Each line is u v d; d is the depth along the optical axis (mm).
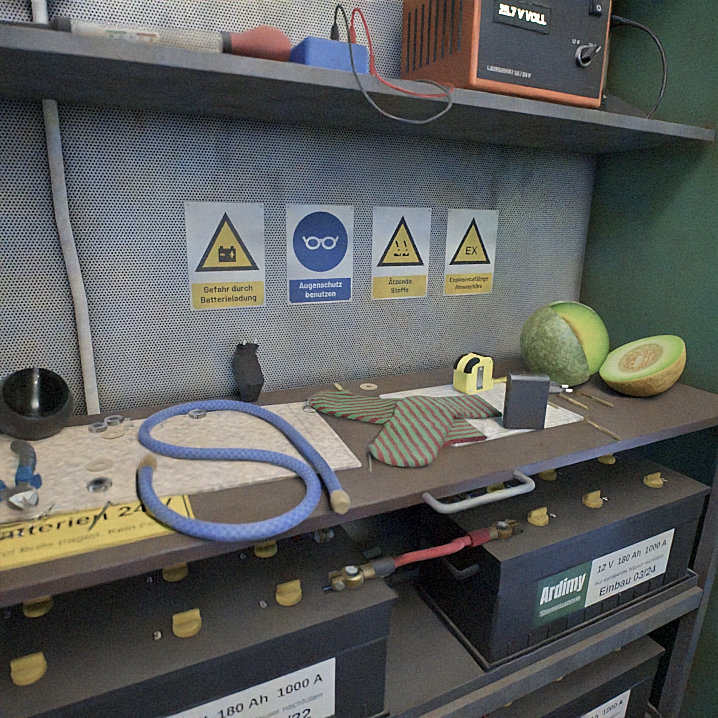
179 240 833
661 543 940
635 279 1119
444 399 883
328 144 900
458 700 765
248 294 904
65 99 697
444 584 902
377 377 1063
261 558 744
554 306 971
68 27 508
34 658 542
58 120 714
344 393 904
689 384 1034
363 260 984
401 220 997
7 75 572
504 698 796
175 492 587
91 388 813
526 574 787
